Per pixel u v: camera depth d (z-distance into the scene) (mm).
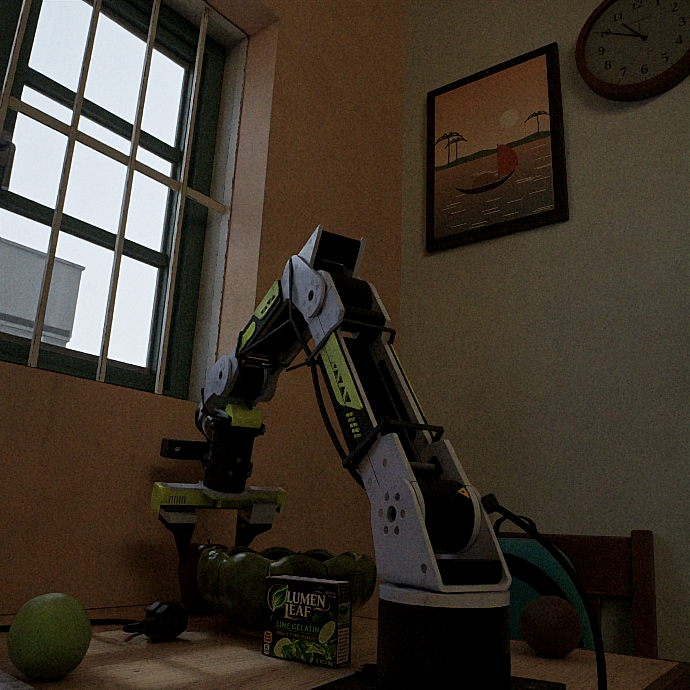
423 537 449
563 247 1351
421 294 1545
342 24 1532
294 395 1234
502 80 1522
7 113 1032
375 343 653
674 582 1084
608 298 1268
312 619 593
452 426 1413
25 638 460
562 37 1468
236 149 1320
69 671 480
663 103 1288
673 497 1116
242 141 1320
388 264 1558
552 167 1390
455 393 1428
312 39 1427
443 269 1523
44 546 820
